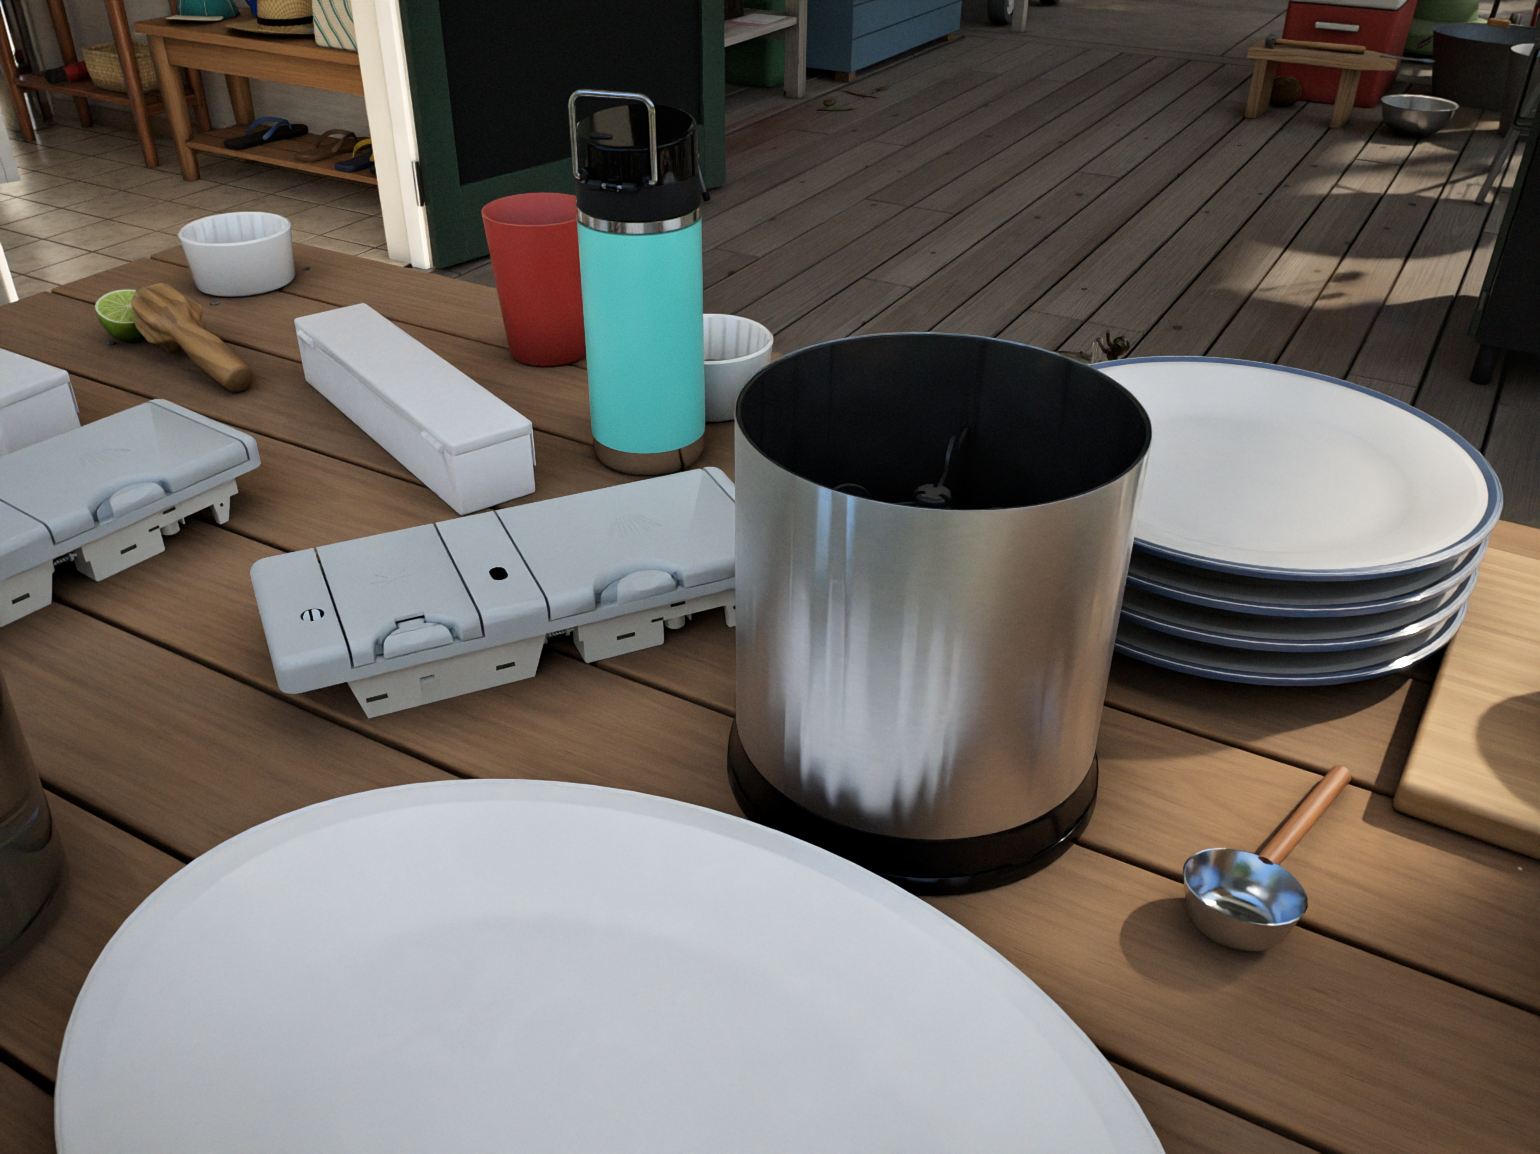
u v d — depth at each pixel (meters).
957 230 3.669
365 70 3.190
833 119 4.720
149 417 0.808
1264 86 4.728
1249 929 0.498
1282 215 3.796
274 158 3.808
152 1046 0.452
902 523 0.454
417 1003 0.485
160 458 0.762
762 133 4.550
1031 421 0.583
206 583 0.737
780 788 0.551
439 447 0.785
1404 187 4.039
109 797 0.589
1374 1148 0.445
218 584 0.736
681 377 0.816
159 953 0.482
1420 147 4.435
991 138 4.508
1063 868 0.555
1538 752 0.592
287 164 3.790
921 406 0.599
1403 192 3.994
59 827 0.573
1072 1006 0.494
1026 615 0.476
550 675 0.667
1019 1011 0.460
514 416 0.807
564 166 3.519
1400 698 0.654
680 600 0.673
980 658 0.482
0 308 1.087
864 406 0.595
